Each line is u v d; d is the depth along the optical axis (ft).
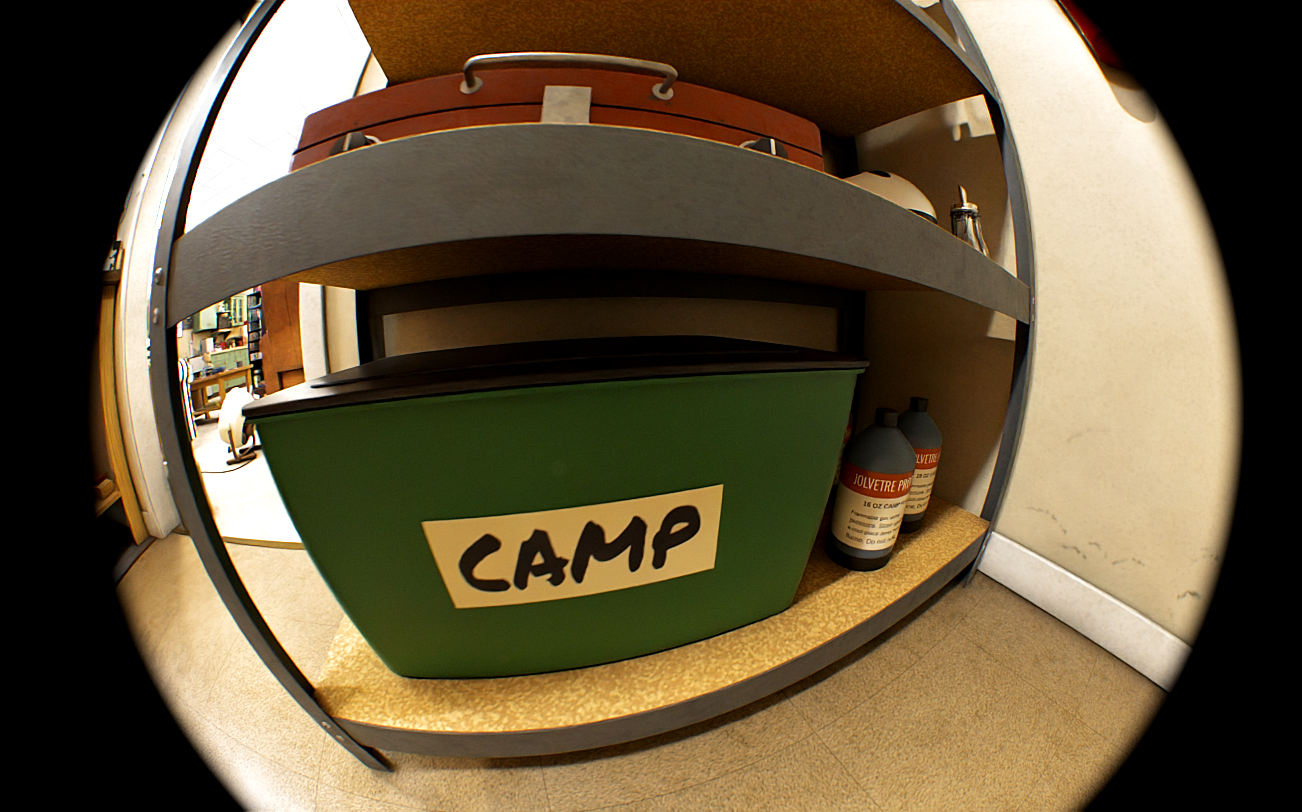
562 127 0.405
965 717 0.718
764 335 2.294
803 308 2.350
